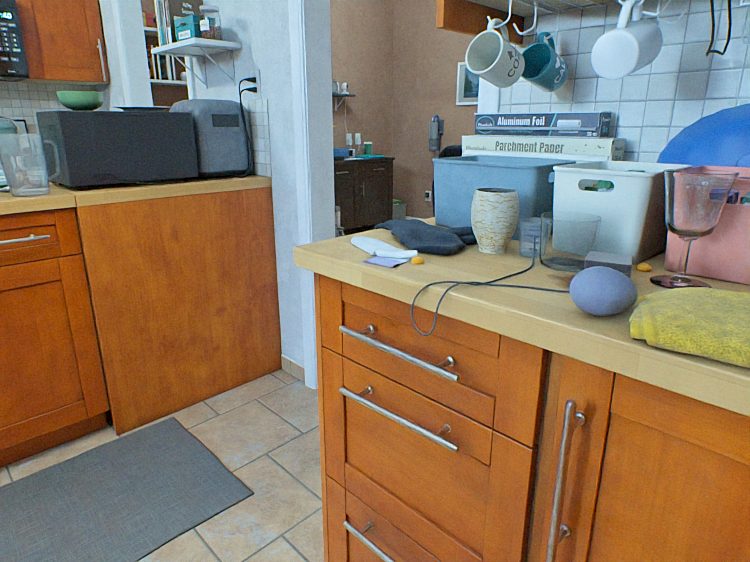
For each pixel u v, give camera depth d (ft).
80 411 5.758
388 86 17.944
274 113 6.576
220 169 6.639
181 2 7.020
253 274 7.024
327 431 3.340
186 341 6.492
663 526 1.849
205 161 6.488
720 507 1.695
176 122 6.058
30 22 9.385
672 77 3.271
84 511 4.880
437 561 2.790
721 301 1.776
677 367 1.591
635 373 1.691
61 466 5.521
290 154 6.504
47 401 5.506
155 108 6.076
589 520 2.042
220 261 6.612
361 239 3.126
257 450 5.826
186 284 6.332
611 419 1.911
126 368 5.998
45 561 4.323
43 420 5.496
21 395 5.312
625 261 2.249
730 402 1.504
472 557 2.582
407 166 18.355
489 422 2.320
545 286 2.278
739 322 1.598
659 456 1.808
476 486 2.491
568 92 3.770
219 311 6.752
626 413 1.842
